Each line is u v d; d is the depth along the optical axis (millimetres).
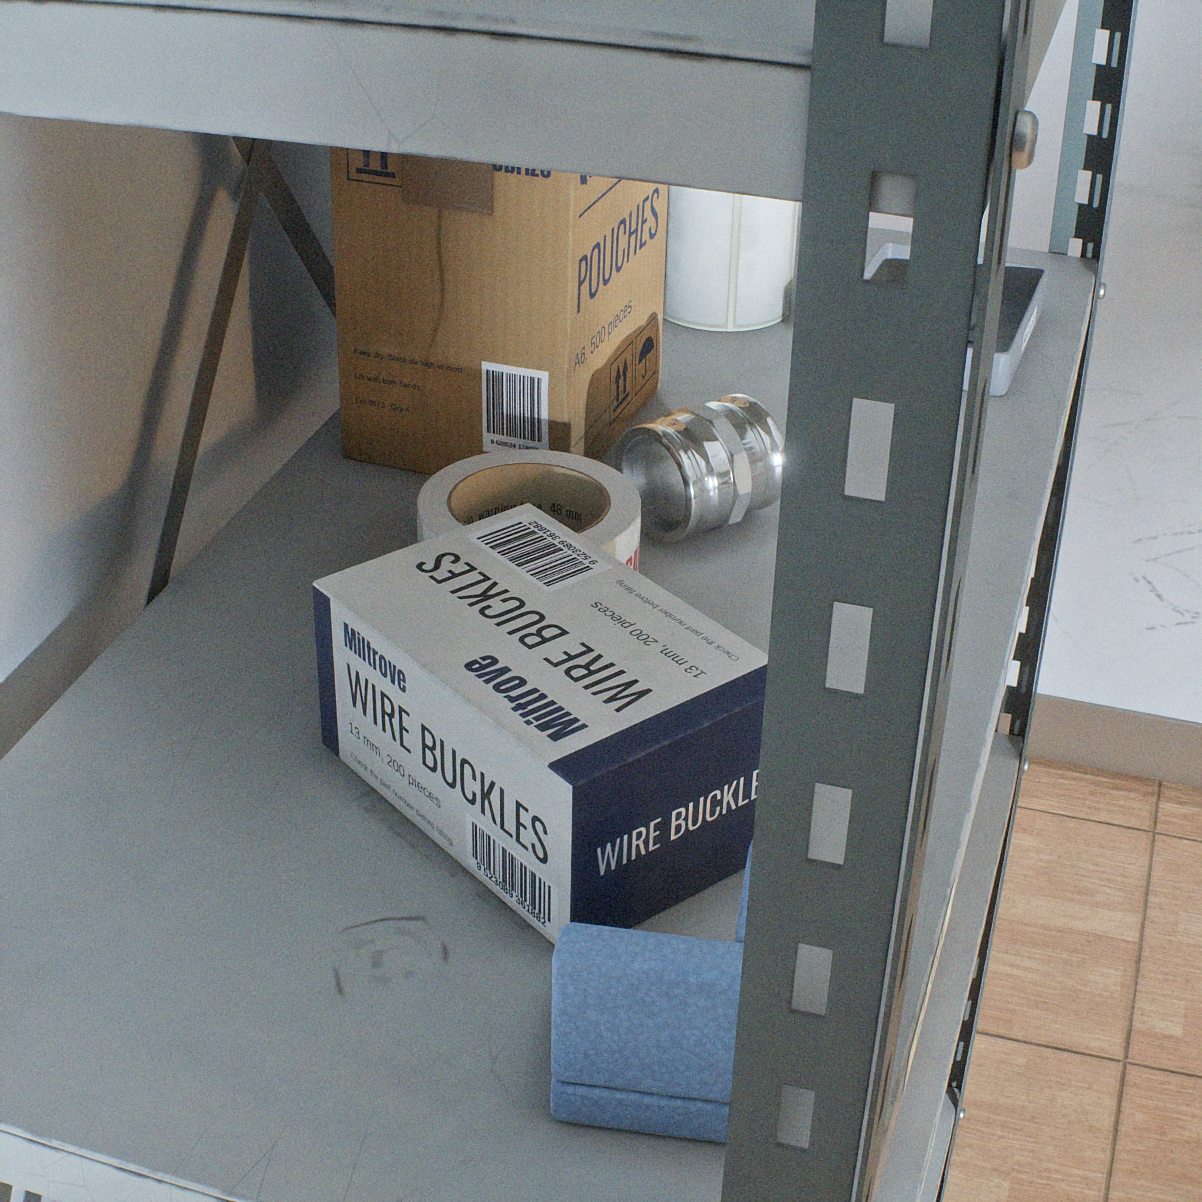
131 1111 641
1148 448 2159
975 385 394
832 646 897
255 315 1052
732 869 752
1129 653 2293
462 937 722
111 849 760
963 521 420
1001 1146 1846
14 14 422
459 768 731
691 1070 618
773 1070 507
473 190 938
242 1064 662
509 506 950
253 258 1036
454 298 972
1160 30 1926
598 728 698
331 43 403
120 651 881
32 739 821
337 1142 633
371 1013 686
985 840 1419
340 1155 628
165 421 974
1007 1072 1932
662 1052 616
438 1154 629
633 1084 626
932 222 381
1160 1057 1949
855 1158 514
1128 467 2178
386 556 798
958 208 378
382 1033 677
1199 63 1930
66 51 423
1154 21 1924
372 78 405
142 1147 627
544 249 941
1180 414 2127
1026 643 1493
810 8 402
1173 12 1913
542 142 400
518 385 984
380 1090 654
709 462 943
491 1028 681
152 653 880
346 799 792
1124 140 1996
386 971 705
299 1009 686
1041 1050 1959
